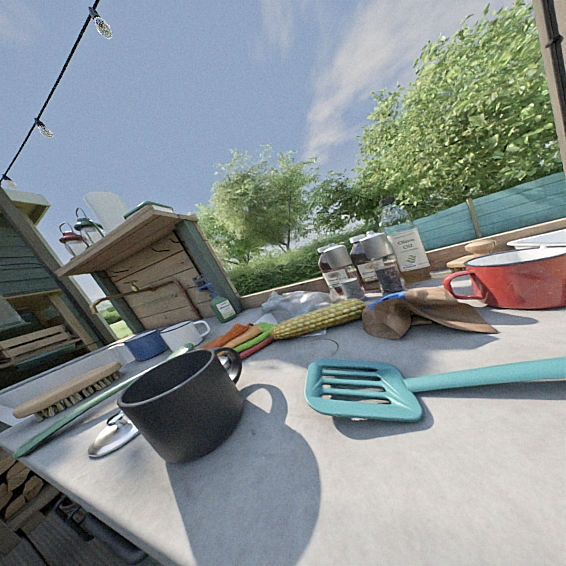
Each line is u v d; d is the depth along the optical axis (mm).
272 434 157
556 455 96
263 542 96
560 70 378
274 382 227
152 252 835
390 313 243
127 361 902
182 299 880
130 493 143
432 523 86
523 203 5106
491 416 122
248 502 115
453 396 142
